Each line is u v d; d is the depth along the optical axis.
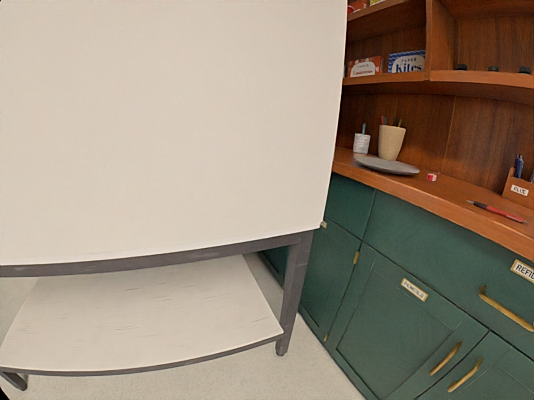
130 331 0.608
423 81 0.496
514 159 0.399
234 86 0.342
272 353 0.812
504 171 0.432
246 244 0.492
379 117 0.862
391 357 0.471
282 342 0.745
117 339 0.561
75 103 0.240
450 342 0.319
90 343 0.507
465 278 0.311
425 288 0.396
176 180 0.359
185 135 0.339
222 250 0.470
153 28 0.251
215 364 0.732
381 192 0.508
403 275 0.454
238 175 0.406
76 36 0.201
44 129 0.227
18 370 0.290
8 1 0.105
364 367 0.566
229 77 0.333
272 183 0.444
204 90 0.325
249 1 0.290
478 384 0.233
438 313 0.359
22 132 0.208
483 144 0.485
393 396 0.432
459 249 0.328
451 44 0.481
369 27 0.714
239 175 0.407
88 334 0.537
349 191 0.615
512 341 0.197
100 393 0.474
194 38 0.284
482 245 0.284
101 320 0.613
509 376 0.179
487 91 0.389
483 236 0.283
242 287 0.925
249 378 0.688
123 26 0.229
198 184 0.379
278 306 1.090
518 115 0.364
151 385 0.581
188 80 0.308
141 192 0.338
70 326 0.536
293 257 0.601
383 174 0.509
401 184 0.433
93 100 0.253
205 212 0.404
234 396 0.606
